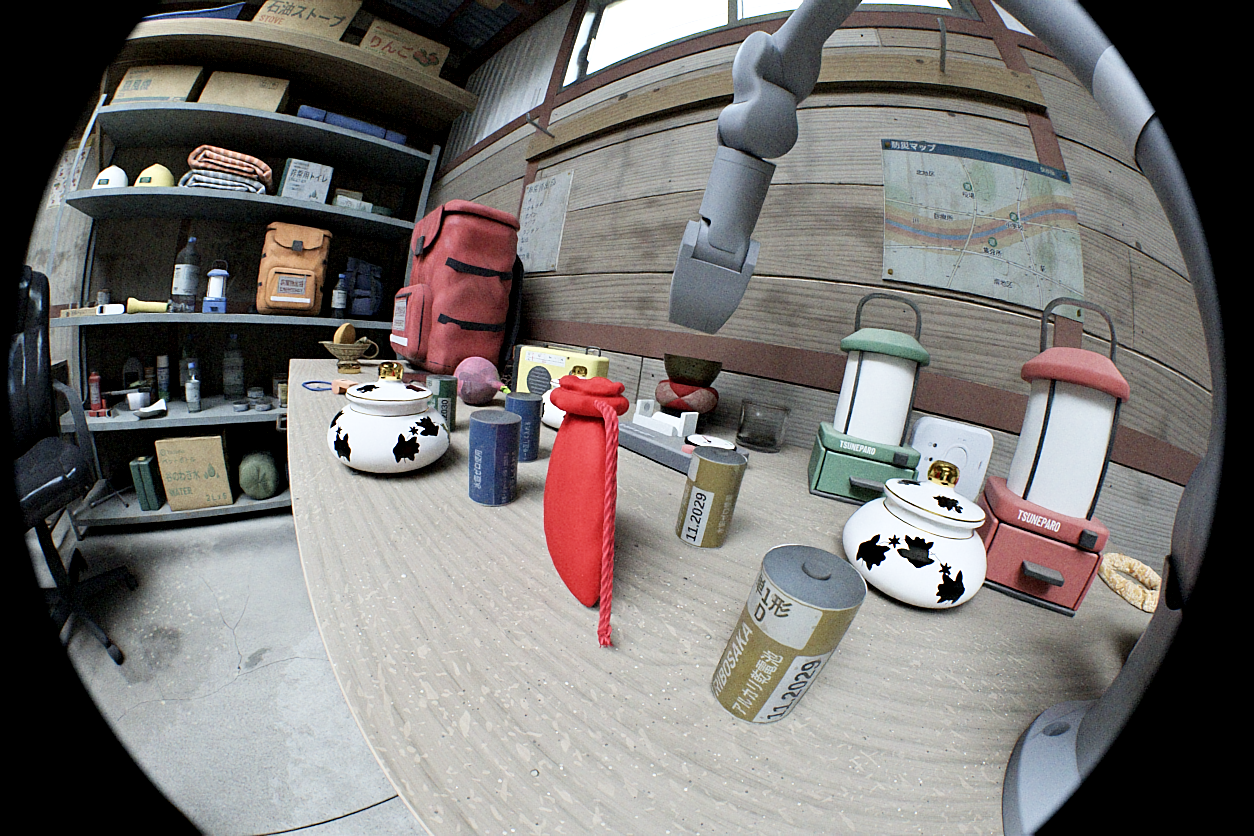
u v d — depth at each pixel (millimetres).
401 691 71
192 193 481
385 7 868
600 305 751
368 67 754
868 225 412
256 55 429
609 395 145
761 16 437
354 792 247
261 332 1122
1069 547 82
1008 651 71
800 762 59
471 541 167
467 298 655
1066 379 99
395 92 1024
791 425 513
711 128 558
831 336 467
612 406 143
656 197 648
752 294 543
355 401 201
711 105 549
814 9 139
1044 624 73
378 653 82
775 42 190
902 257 382
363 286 1306
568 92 805
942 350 361
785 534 218
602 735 73
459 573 139
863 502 273
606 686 93
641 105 627
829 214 448
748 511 253
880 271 410
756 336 544
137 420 458
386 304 1613
